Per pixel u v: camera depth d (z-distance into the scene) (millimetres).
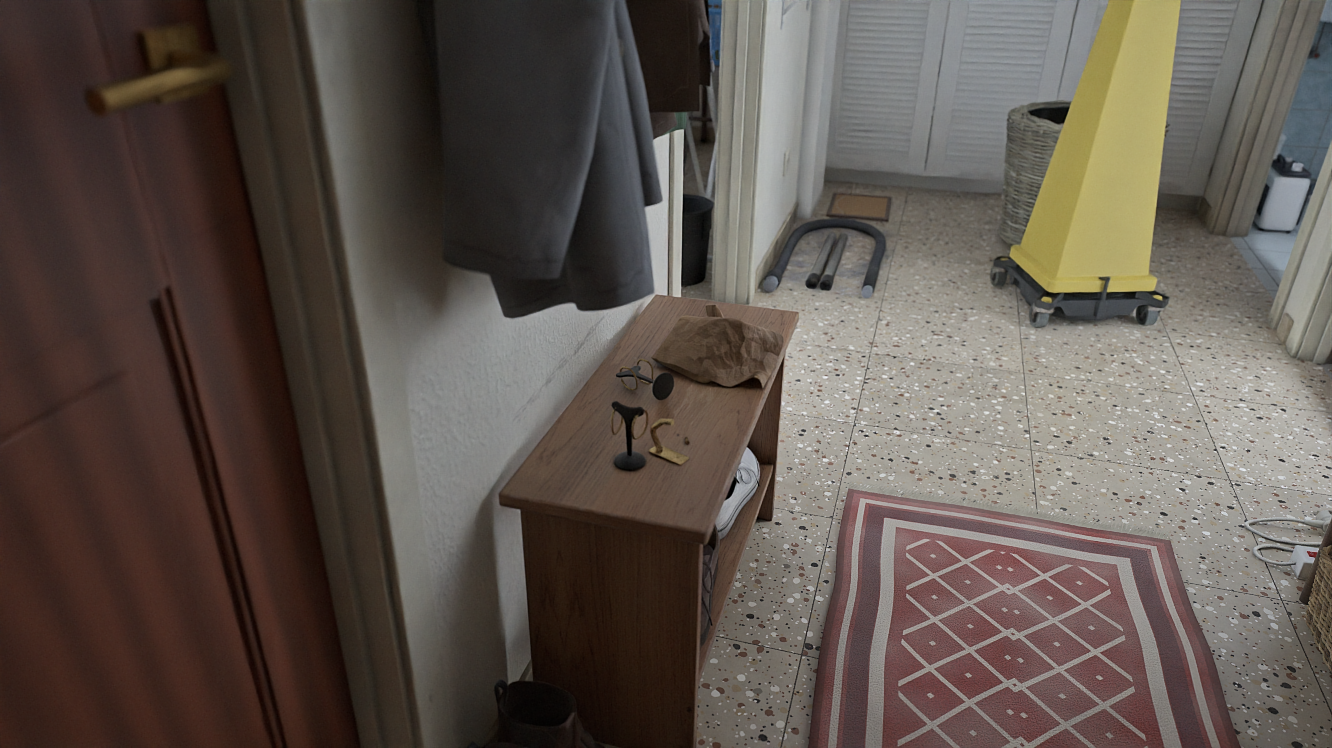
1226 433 2225
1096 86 2553
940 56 3694
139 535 757
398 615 1029
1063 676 1532
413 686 1077
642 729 1371
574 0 857
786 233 3413
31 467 656
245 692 924
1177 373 2495
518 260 912
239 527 863
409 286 962
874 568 1759
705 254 3006
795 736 1425
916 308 2867
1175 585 1727
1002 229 3346
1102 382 2447
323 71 766
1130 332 2721
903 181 4017
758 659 1565
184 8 721
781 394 1766
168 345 763
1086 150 2577
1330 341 2515
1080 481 2041
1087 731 1435
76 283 664
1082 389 2412
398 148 908
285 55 750
